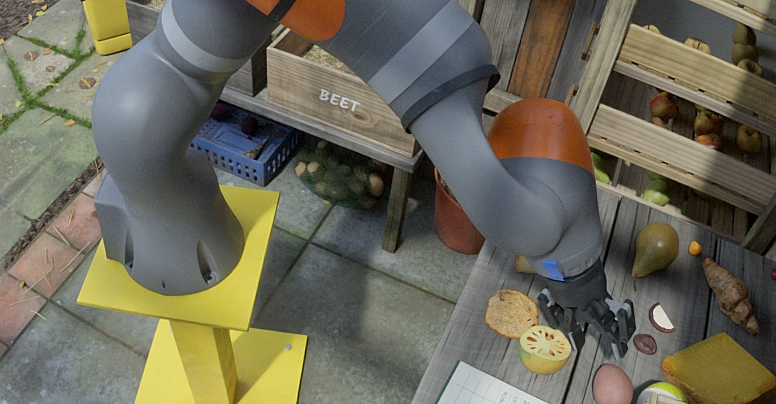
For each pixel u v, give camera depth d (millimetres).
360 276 2092
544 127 704
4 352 1773
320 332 1947
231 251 1232
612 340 832
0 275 1948
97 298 1172
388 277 2101
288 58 1792
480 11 2028
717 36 1272
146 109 915
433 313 2027
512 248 721
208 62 822
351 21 660
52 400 1699
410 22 665
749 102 1102
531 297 1055
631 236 1162
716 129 1298
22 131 2376
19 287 1926
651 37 1115
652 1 1329
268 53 1811
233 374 1720
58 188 2209
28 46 2726
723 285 1058
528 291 1063
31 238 2058
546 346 941
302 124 1918
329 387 1832
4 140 2336
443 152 697
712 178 1246
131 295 1186
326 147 2286
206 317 1174
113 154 943
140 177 976
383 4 657
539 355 919
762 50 1266
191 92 965
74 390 1730
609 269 1107
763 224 1209
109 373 1781
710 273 1086
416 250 2183
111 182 1163
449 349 980
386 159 1868
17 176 2226
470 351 981
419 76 679
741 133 1300
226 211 1218
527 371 965
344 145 1902
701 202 1481
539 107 721
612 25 1093
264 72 1966
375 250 2167
